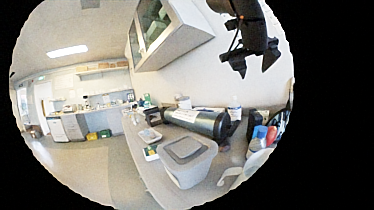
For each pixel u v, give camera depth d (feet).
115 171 2.384
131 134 1.639
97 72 8.399
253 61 0.848
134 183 1.703
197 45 1.801
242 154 0.368
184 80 2.559
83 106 6.820
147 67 3.107
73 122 5.181
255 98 0.869
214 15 1.214
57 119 4.556
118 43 6.738
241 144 0.514
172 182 0.396
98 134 6.878
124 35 5.850
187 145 0.469
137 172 2.399
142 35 2.226
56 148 2.911
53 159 1.504
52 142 3.486
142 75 5.969
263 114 0.551
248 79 0.988
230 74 1.312
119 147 4.683
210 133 0.844
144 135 1.515
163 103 3.848
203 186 0.238
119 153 3.977
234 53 0.385
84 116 7.223
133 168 2.680
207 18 1.389
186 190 0.255
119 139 5.880
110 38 5.731
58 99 5.665
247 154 0.280
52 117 4.300
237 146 0.526
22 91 4.113
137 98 8.540
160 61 2.671
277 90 0.449
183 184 0.278
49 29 2.223
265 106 0.654
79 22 3.136
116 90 8.274
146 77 5.353
